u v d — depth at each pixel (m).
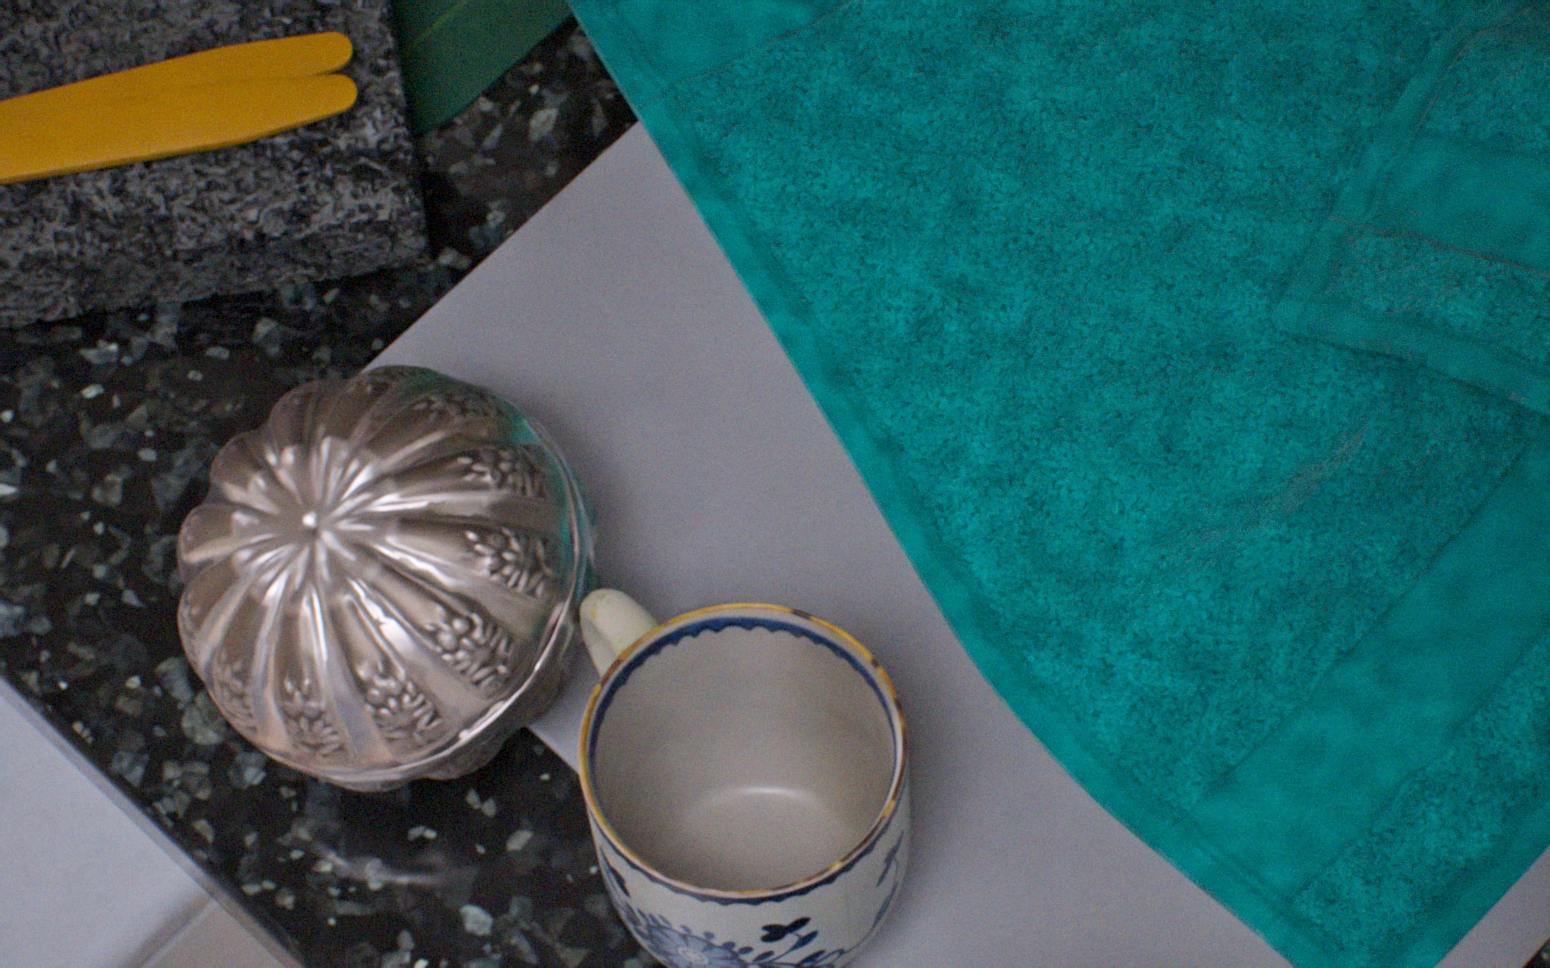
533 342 0.899
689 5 0.930
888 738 0.799
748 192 0.911
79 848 0.909
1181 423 0.892
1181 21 0.932
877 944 0.847
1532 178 0.892
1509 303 0.879
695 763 0.845
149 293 0.894
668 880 0.769
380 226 0.882
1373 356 0.899
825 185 0.912
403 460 0.811
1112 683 0.862
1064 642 0.868
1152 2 0.933
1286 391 0.895
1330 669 0.869
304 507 0.812
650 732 0.825
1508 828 0.857
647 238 0.910
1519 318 0.877
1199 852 0.853
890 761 0.807
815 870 0.841
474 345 0.899
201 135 0.879
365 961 0.844
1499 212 0.893
